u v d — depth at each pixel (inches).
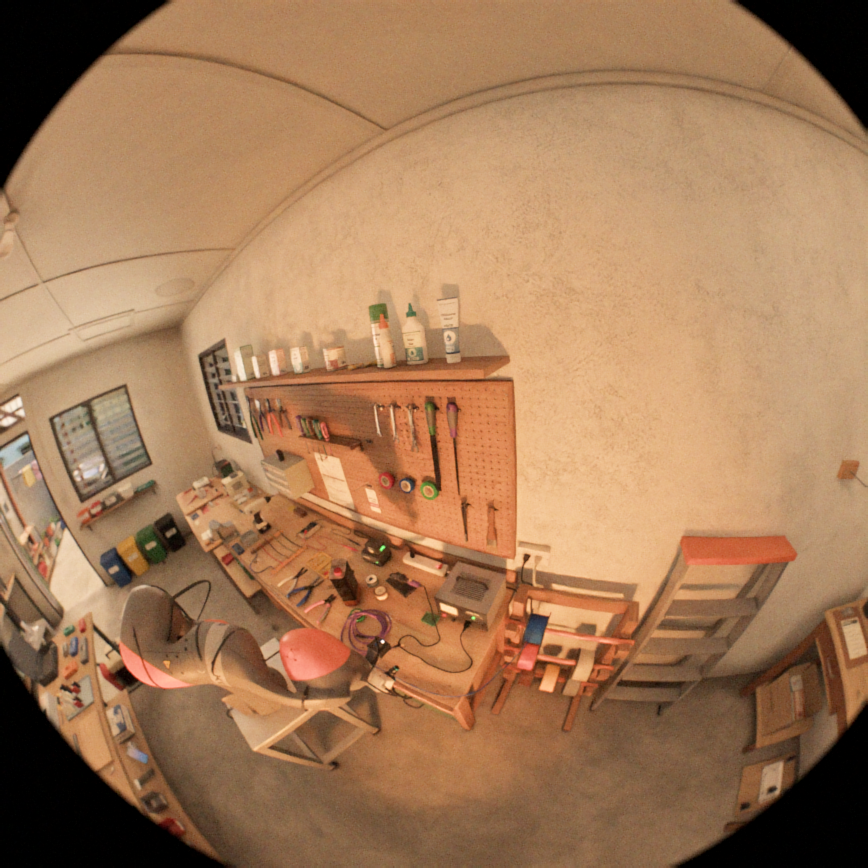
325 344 41.03
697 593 25.58
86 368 49.09
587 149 16.71
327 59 8.92
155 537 73.60
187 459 100.66
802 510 15.08
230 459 93.76
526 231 23.07
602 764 19.54
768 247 11.52
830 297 8.29
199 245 35.73
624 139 14.48
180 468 96.82
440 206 25.60
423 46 9.59
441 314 26.53
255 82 8.19
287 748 24.47
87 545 42.83
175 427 94.79
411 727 35.12
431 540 45.69
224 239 38.77
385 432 39.88
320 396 44.55
